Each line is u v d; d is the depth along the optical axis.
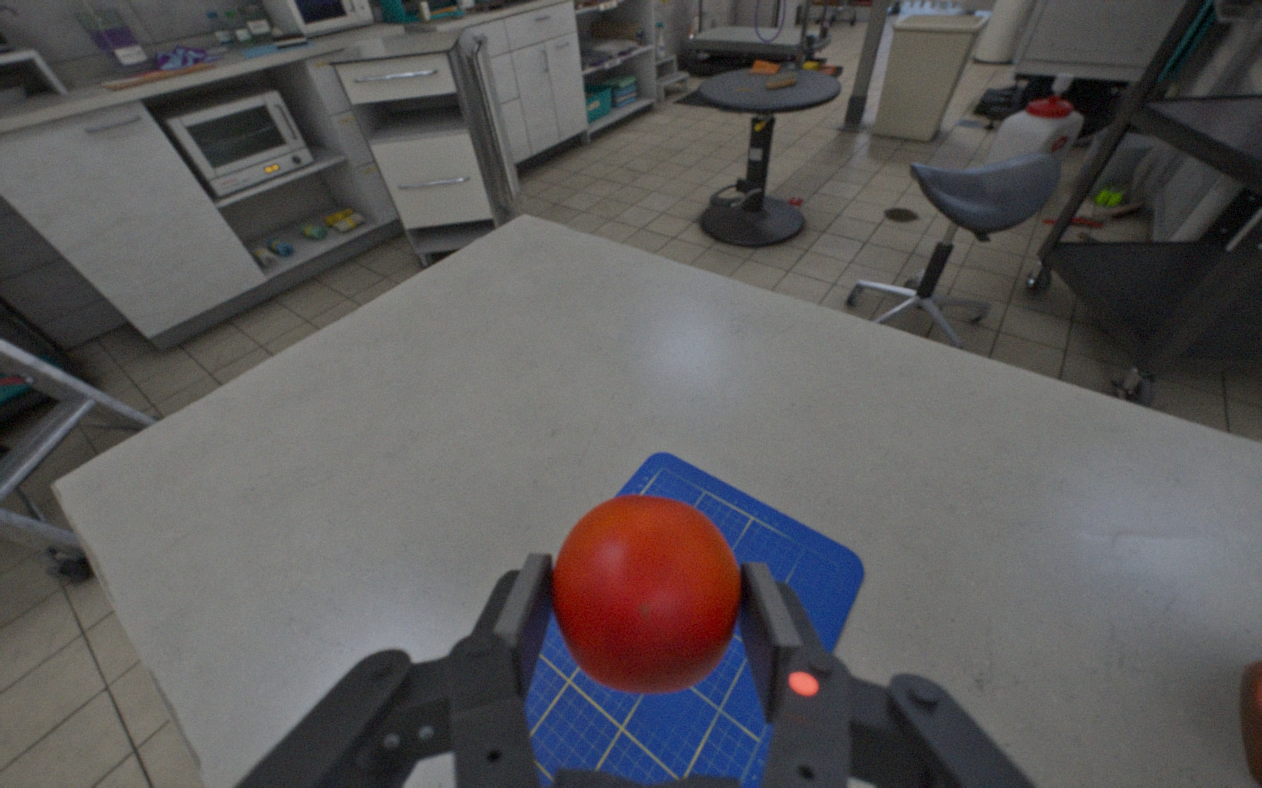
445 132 1.956
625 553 0.124
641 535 0.127
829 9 5.670
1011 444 0.479
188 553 0.459
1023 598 0.379
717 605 0.124
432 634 0.391
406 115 2.154
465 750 0.076
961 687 0.340
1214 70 2.043
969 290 1.954
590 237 0.839
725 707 0.340
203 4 2.027
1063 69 2.763
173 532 0.477
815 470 0.474
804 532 0.427
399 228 2.680
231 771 0.336
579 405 0.559
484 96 2.074
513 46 2.685
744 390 0.557
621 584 0.120
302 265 2.360
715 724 0.333
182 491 0.512
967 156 2.860
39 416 1.817
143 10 1.905
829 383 0.555
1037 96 3.303
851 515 0.438
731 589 0.129
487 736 0.078
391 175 2.047
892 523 0.430
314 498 0.493
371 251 2.553
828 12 5.946
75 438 1.720
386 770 0.097
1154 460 0.456
